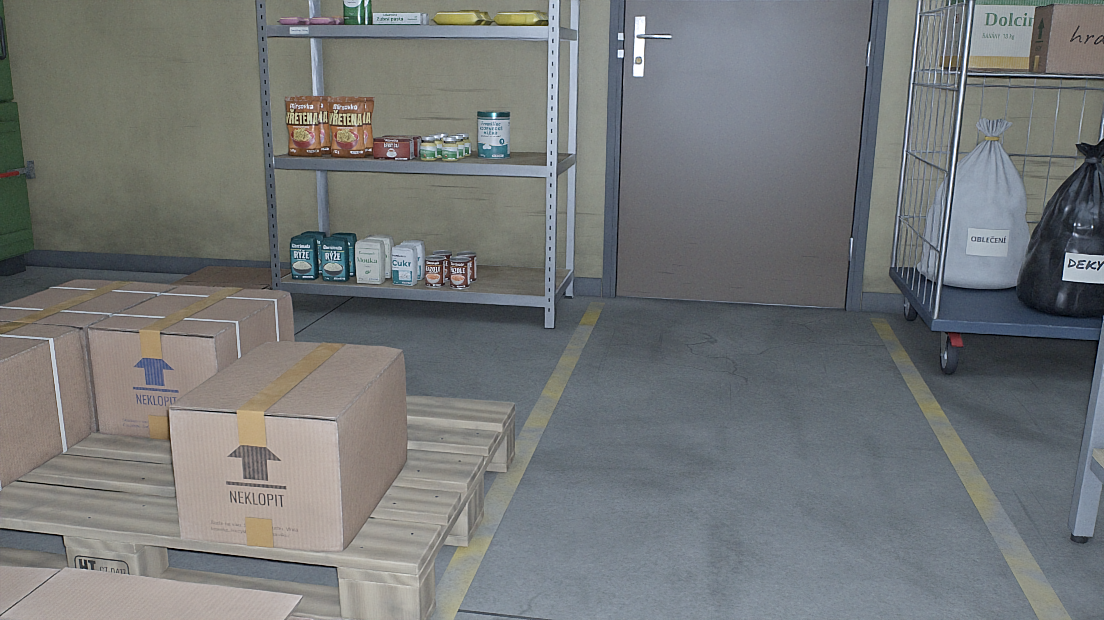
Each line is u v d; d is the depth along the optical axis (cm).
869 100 363.0
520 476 228.8
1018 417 270.7
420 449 212.4
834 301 385.6
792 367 312.8
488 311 376.5
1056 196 305.7
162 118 415.9
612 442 250.0
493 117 355.2
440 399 237.8
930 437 255.6
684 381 297.9
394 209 408.0
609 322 363.2
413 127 397.6
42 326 206.1
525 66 383.3
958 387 295.4
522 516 209.0
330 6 390.7
